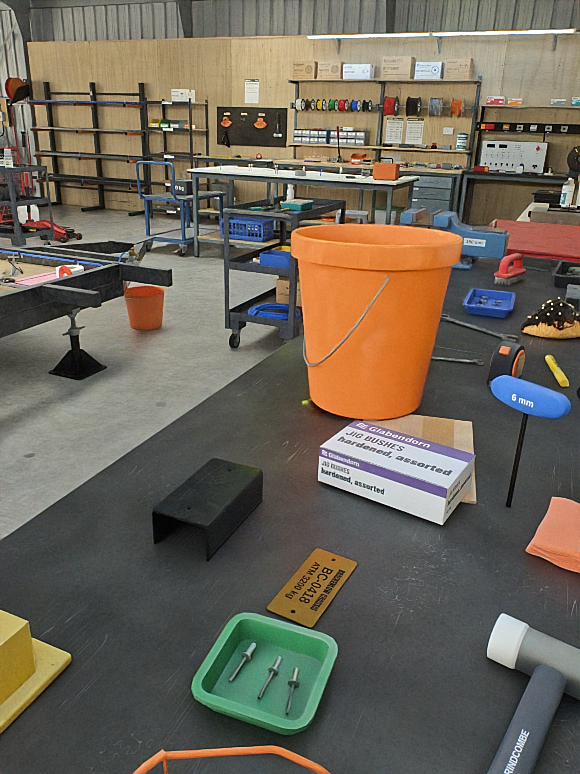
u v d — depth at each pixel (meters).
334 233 1.077
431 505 0.732
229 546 0.692
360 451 0.789
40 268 3.934
